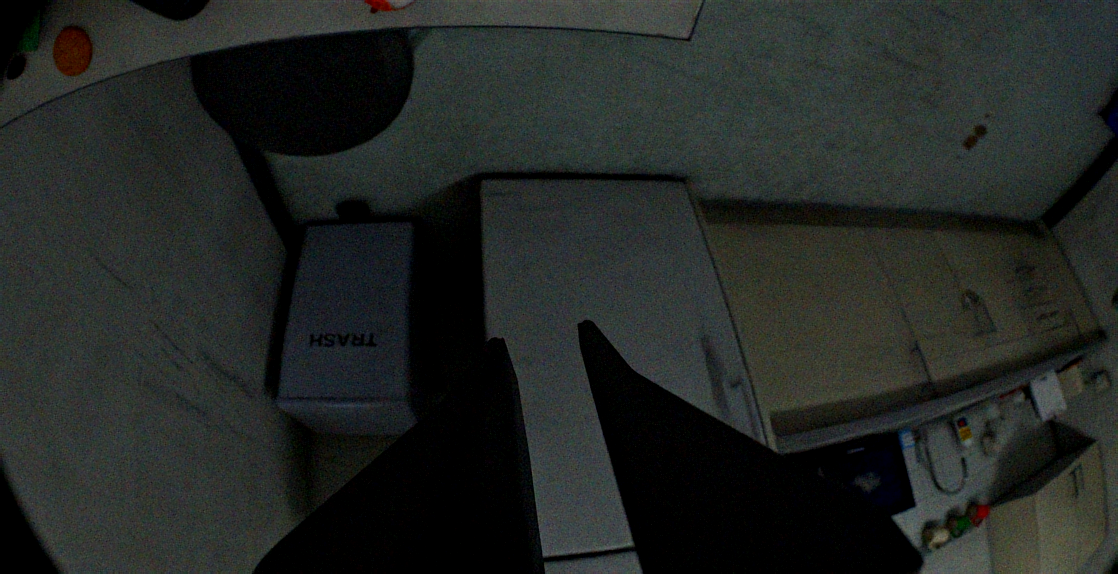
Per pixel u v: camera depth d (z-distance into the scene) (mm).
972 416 1856
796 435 1102
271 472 1102
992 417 1720
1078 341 1539
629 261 1266
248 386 1062
